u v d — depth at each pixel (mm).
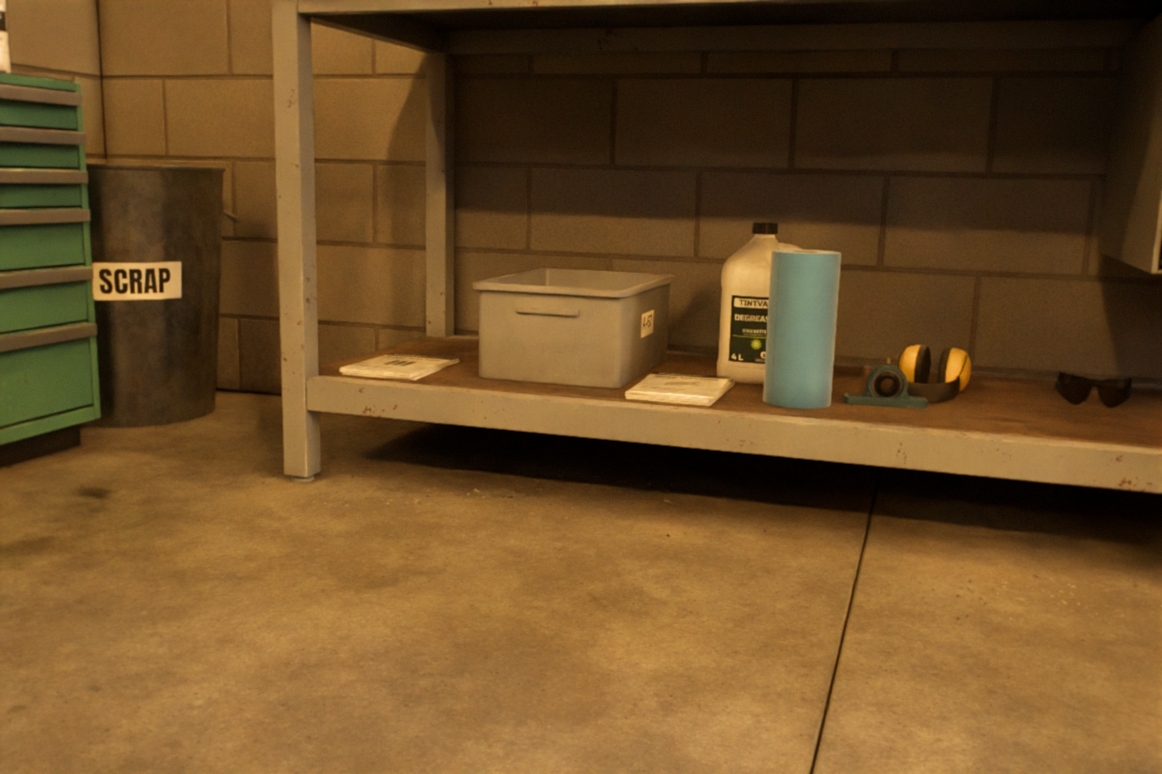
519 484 2103
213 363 2655
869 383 1906
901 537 1840
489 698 1234
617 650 1369
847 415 1825
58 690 1228
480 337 2065
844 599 1557
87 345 2252
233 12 2730
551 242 2577
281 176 1975
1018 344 2300
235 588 1542
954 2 1944
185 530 1785
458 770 1083
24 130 2021
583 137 2510
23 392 2102
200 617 1439
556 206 2558
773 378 1885
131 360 2454
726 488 2110
